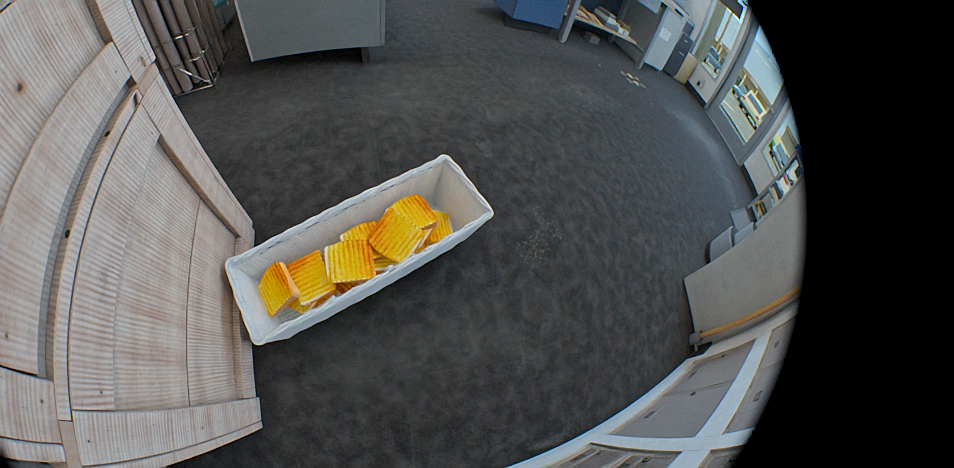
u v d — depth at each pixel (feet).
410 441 1.778
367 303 2.337
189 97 3.851
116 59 0.781
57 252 0.555
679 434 0.630
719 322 1.376
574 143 3.265
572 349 2.041
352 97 3.589
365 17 3.278
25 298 0.341
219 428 1.233
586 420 1.677
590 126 3.480
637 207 2.768
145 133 1.063
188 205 1.580
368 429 1.837
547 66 4.282
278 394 1.961
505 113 3.480
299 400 1.945
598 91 4.052
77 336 0.527
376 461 1.698
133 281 0.972
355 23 3.351
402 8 5.316
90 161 0.743
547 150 3.171
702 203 2.827
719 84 3.707
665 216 2.697
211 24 3.601
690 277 2.074
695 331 1.809
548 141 3.252
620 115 3.740
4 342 0.204
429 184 2.551
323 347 2.161
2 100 0.228
